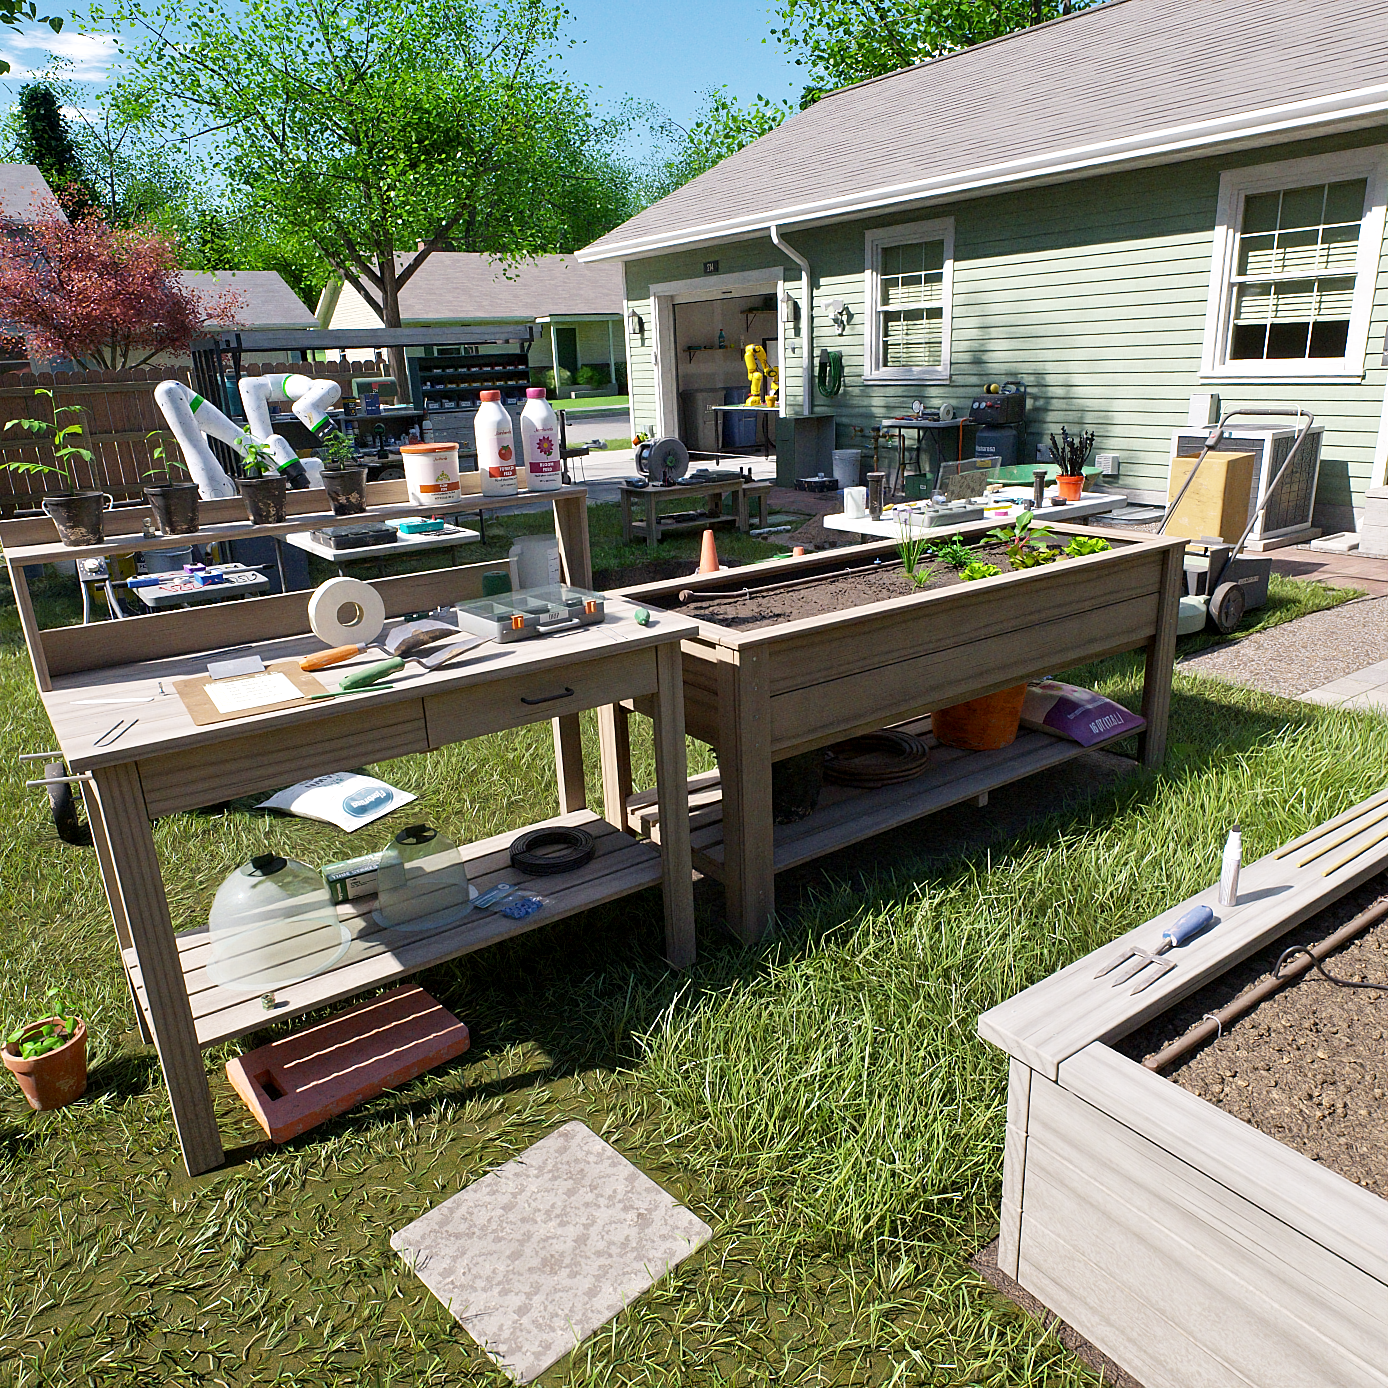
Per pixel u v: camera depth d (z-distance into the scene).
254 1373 1.551
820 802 3.000
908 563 3.210
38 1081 2.095
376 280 25.269
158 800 1.750
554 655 2.092
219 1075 2.214
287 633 2.345
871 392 10.850
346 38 22.314
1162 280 8.119
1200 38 9.003
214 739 1.750
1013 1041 1.495
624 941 2.654
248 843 3.270
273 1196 1.883
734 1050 2.176
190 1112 1.905
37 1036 2.139
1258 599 5.461
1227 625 5.090
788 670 2.502
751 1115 1.931
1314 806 3.033
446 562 7.692
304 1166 1.936
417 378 10.175
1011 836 3.117
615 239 13.475
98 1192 1.910
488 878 2.492
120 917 2.234
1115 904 2.643
